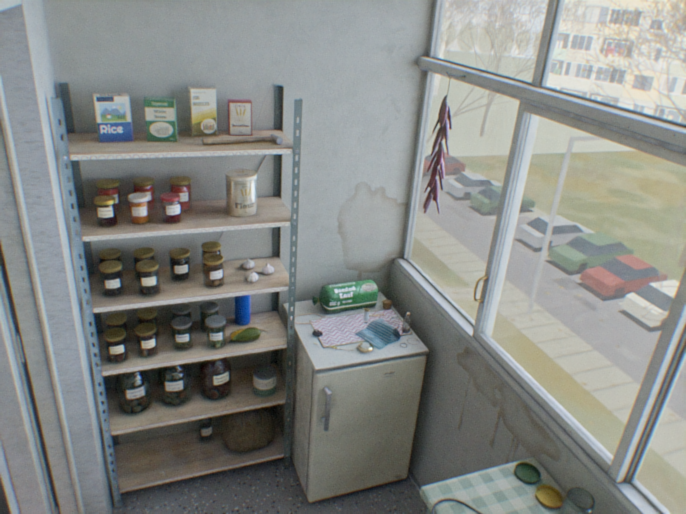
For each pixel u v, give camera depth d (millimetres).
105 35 2054
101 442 2465
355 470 2699
